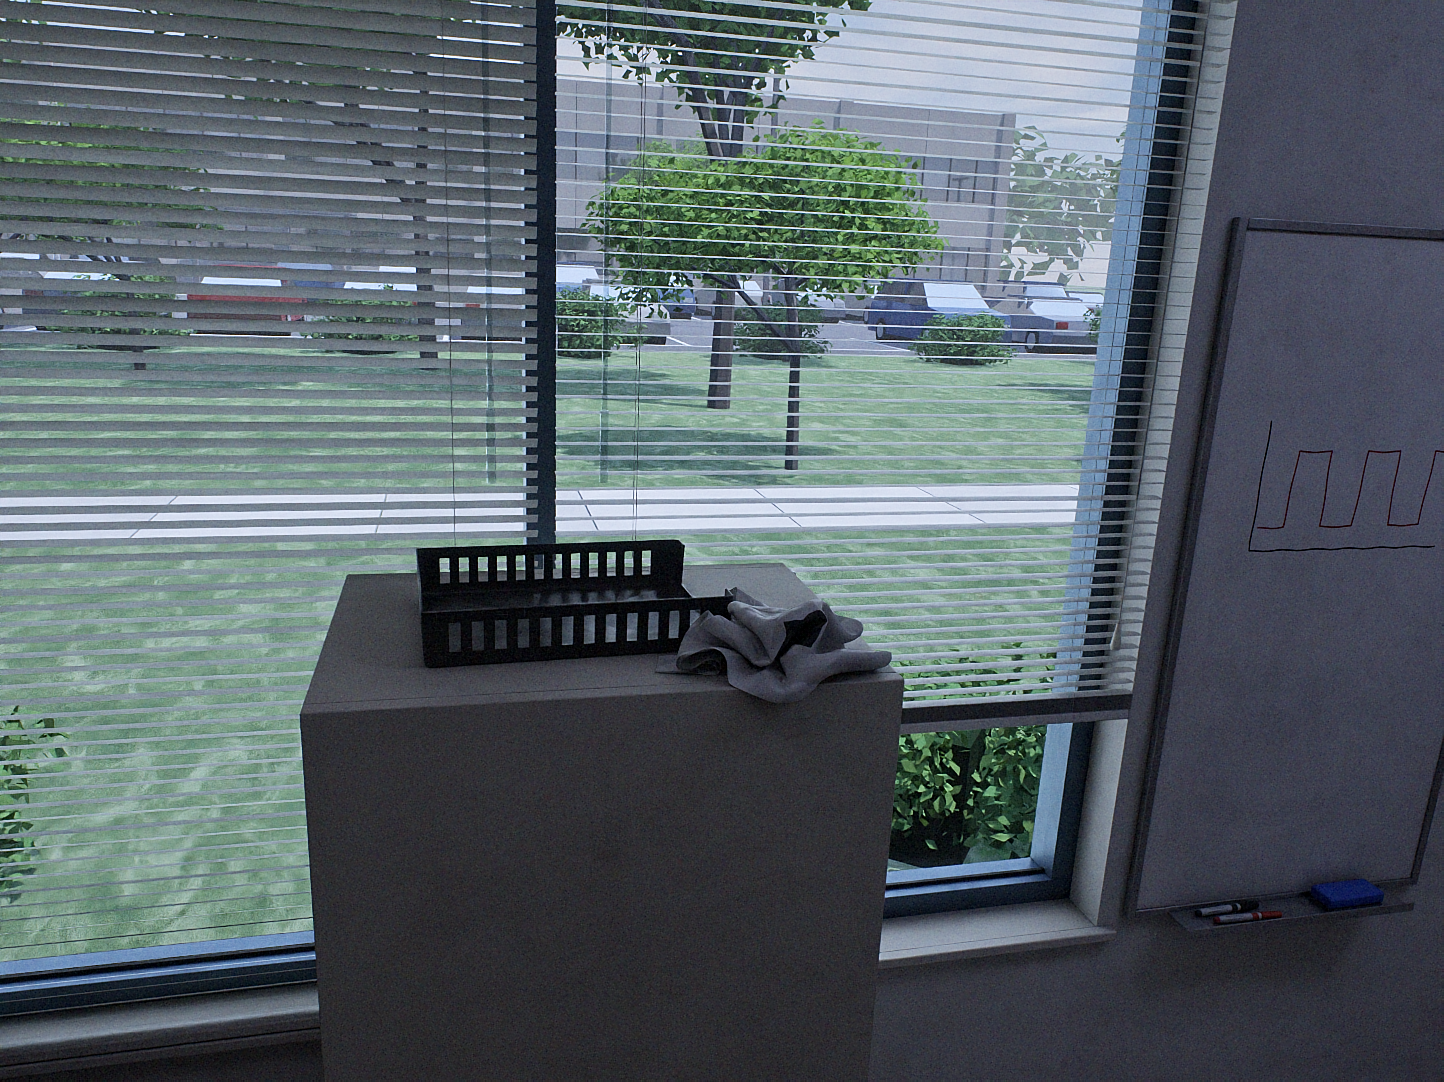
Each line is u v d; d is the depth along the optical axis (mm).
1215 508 1741
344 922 1066
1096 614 1862
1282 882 1996
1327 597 1844
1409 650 1919
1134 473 1794
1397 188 1678
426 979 1104
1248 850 1955
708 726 1104
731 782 1128
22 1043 1515
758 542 1572
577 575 1468
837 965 1223
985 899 1970
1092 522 1695
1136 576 1794
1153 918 1960
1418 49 1623
